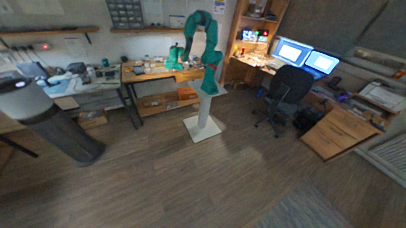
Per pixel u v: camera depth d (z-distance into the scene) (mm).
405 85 1164
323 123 1423
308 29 1836
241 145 1611
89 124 1518
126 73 1281
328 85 1619
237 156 1485
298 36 1986
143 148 1440
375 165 1518
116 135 1529
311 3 1711
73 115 1633
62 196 991
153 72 1333
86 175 1143
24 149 1087
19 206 893
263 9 1901
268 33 2003
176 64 1307
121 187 1109
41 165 1149
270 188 1232
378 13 1299
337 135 1321
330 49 1665
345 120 1229
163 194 1110
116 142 1455
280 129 1901
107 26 1219
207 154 1470
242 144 1625
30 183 1022
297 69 1144
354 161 1558
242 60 2033
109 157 1308
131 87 1798
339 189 1265
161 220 965
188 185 1192
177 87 2204
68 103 1515
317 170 1422
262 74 2627
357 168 1480
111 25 1230
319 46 1770
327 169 1441
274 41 2372
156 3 1283
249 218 1028
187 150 1484
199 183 1216
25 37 984
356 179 1365
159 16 1378
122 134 1550
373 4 1225
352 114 1166
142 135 1574
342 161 1545
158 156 1387
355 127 1168
